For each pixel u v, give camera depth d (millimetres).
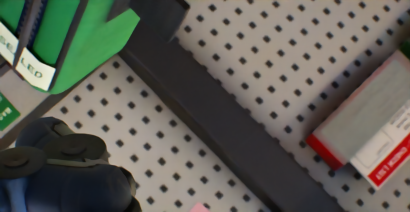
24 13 440
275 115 1017
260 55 1033
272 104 1020
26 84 857
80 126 994
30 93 892
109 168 186
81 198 181
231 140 963
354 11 1058
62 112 996
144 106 1006
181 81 974
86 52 454
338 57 1041
